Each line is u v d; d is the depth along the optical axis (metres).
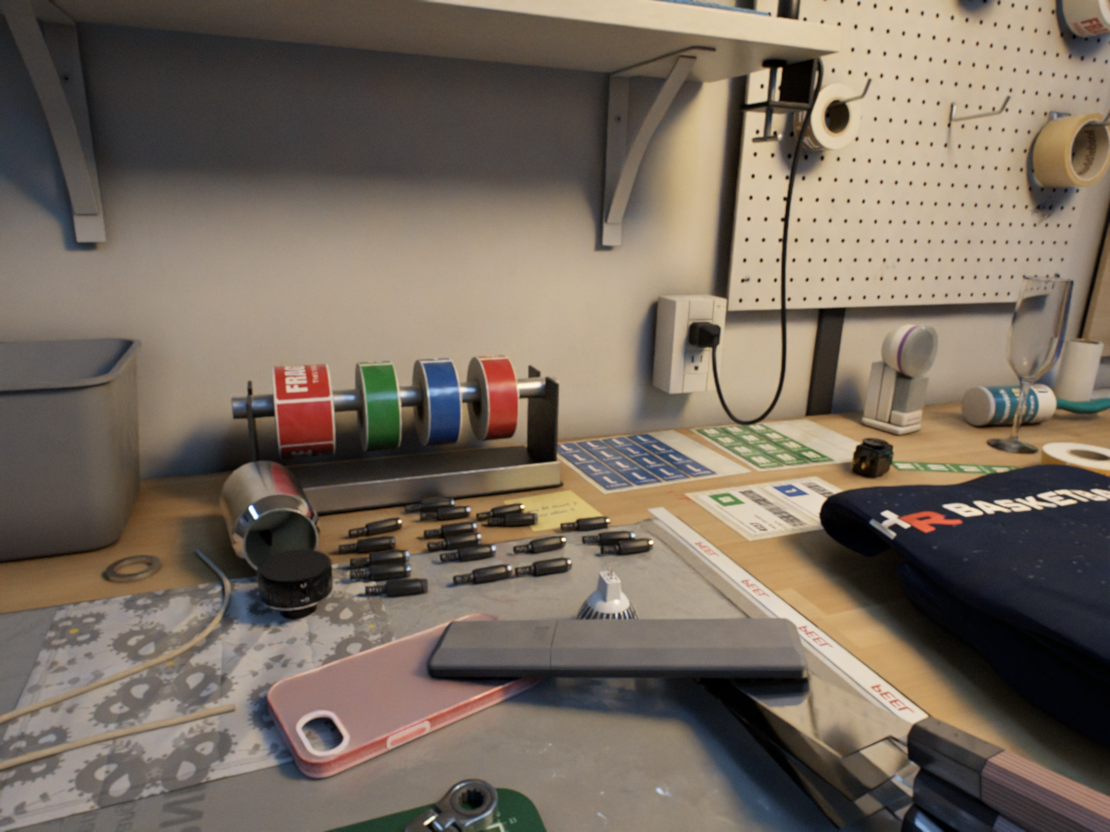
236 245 0.747
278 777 0.381
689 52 0.680
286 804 0.365
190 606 0.533
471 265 0.840
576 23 0.593
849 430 1.003
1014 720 0.441
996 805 0.303
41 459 0.568
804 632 0.524
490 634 0.455
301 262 0.774
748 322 0.998
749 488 0.785
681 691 0.458
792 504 0.747
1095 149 1.044
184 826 0.350
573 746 0.409
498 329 0.873
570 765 0.395
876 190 0.975
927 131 0.978
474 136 0.801
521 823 0.354
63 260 0.697
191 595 0.547
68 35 0.642
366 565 0.599
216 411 0.784
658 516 0.711
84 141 0.667
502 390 0.743
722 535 0.675
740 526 0.692
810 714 0.376
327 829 0.351
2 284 0.685
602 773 0.390
